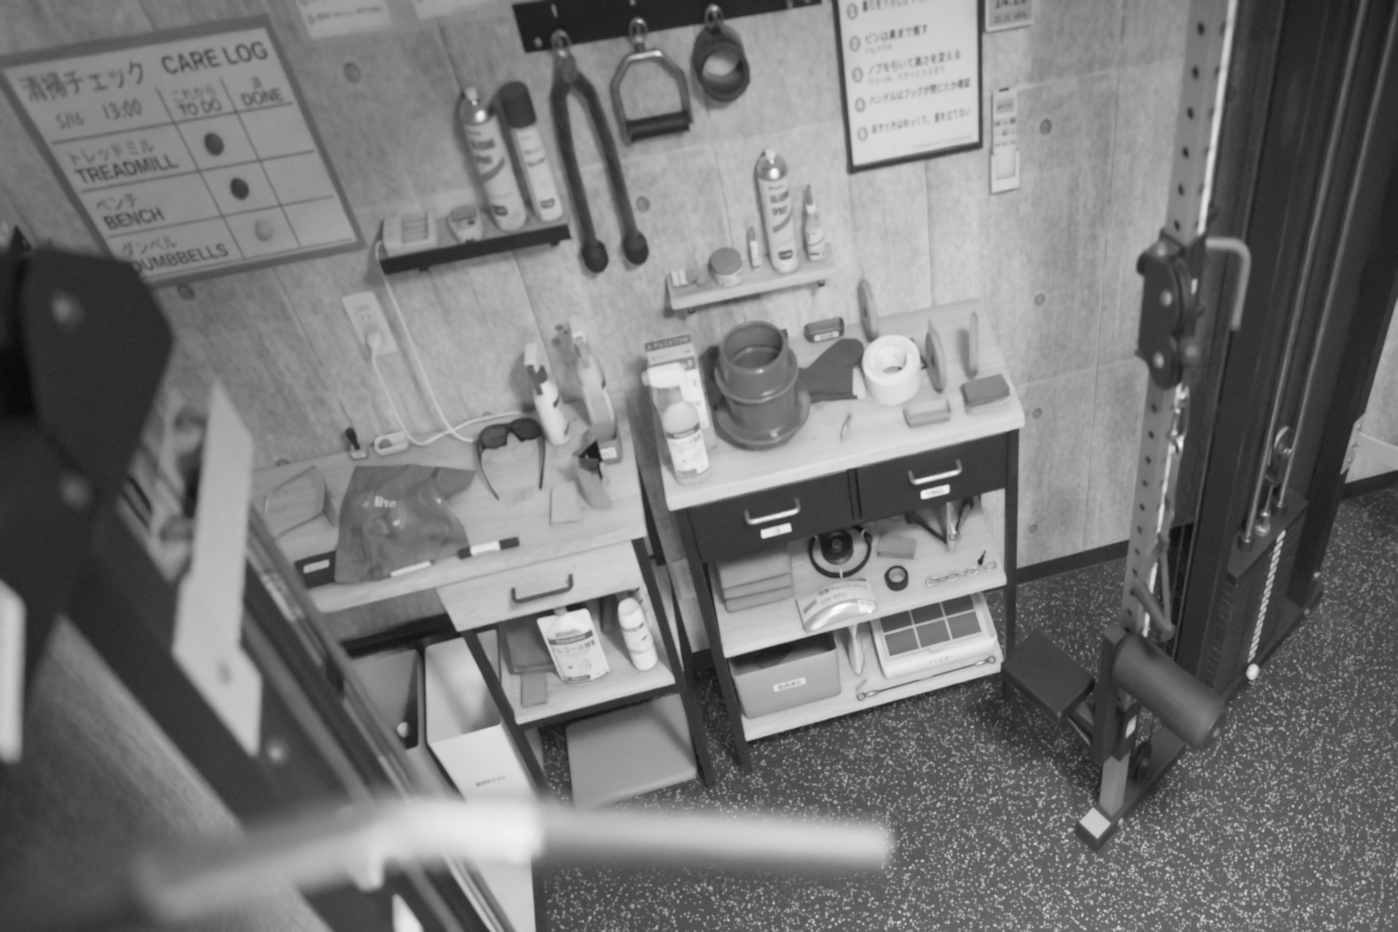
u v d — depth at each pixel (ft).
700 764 10.360
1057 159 8.367
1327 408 9.580
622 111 7.118
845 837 2.089
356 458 8.171
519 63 6.876
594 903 9.678
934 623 10.503
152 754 6.823
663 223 7.814
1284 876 9.868
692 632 10.534
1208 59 5.359
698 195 7.753
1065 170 8.447
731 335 7.837
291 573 4.345
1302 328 8.347
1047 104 8.053
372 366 7.891
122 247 6.887
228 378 7.651
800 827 2.047
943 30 7.449
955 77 7.685
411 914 4.666
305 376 7.799
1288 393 8.765
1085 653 11.014
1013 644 10.150
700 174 7.660
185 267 7.069
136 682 3.274
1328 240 7.928
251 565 4.504
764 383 7.698
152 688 3.305
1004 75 7.818
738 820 1.989
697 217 7.856
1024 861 9.921
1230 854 9.967
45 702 5.938
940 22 7.409
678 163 7.566
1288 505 9.491
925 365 8.551
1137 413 10.322
